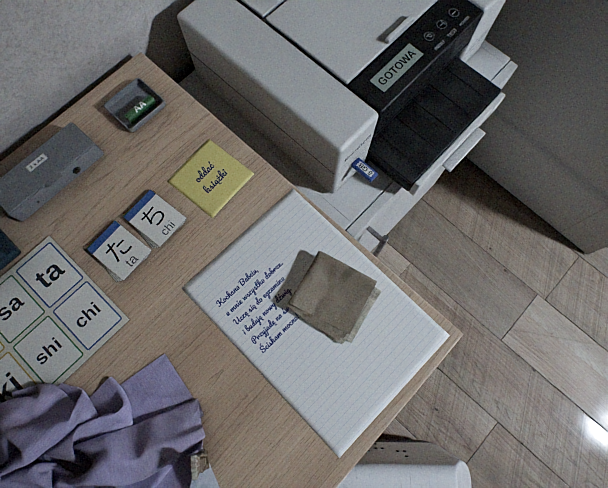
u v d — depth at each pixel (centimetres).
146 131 66.3
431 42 65.9
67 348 57.0
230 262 60.6
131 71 69.2
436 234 139.8
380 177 77.6
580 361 129.0
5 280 59.5
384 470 86.6
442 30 66.5
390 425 123.7
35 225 61.9
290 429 54.7
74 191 63.4
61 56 62.8
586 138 107.3
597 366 128.7
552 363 128.8
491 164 139.8
